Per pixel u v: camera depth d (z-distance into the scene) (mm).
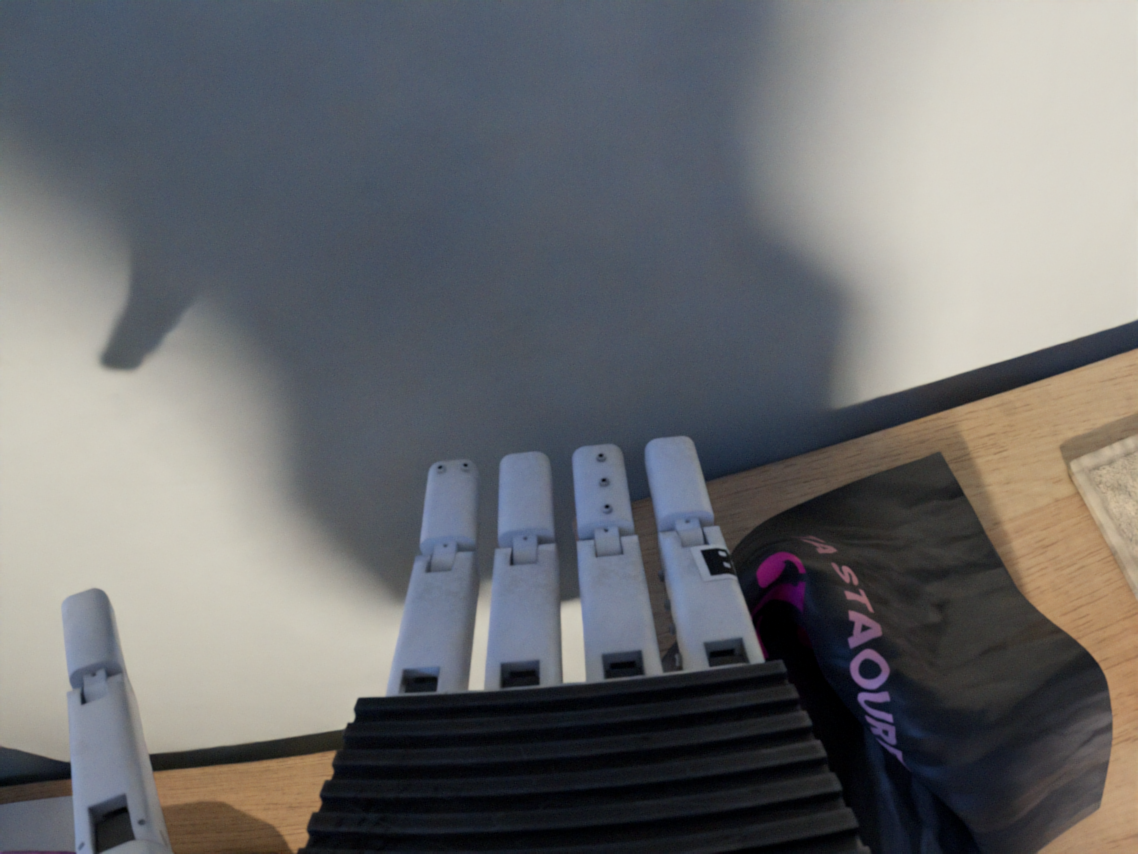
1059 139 227
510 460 191
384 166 195
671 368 299
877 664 225
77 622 141
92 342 217
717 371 307
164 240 194
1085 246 284
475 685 612
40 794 637
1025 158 233
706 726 98
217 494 305
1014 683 218
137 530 315
